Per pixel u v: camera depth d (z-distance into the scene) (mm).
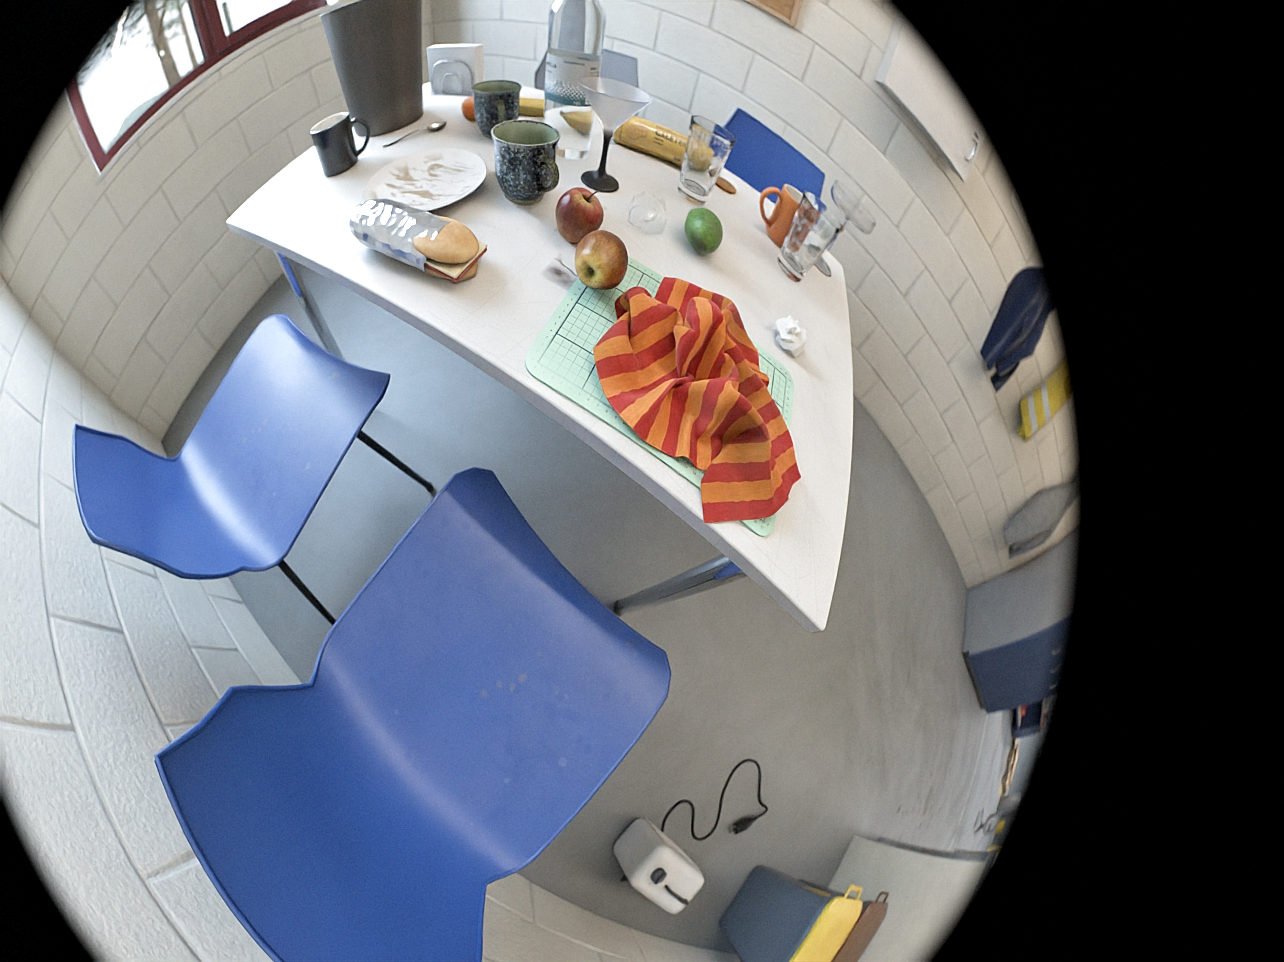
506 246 397
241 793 236
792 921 398
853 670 894
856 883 470
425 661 527
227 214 940
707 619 977
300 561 1014
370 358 1225
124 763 199
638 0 588
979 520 713
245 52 470
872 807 687
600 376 324
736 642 954
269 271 1324
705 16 506
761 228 457
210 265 1004
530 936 515
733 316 334
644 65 848
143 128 321
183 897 138
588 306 364
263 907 157
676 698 914
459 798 463
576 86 349
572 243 401
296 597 982
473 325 358
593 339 351
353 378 659
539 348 346
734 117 618
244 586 984
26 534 159
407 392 1180
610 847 788
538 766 478
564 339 350
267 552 546
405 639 531
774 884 573
